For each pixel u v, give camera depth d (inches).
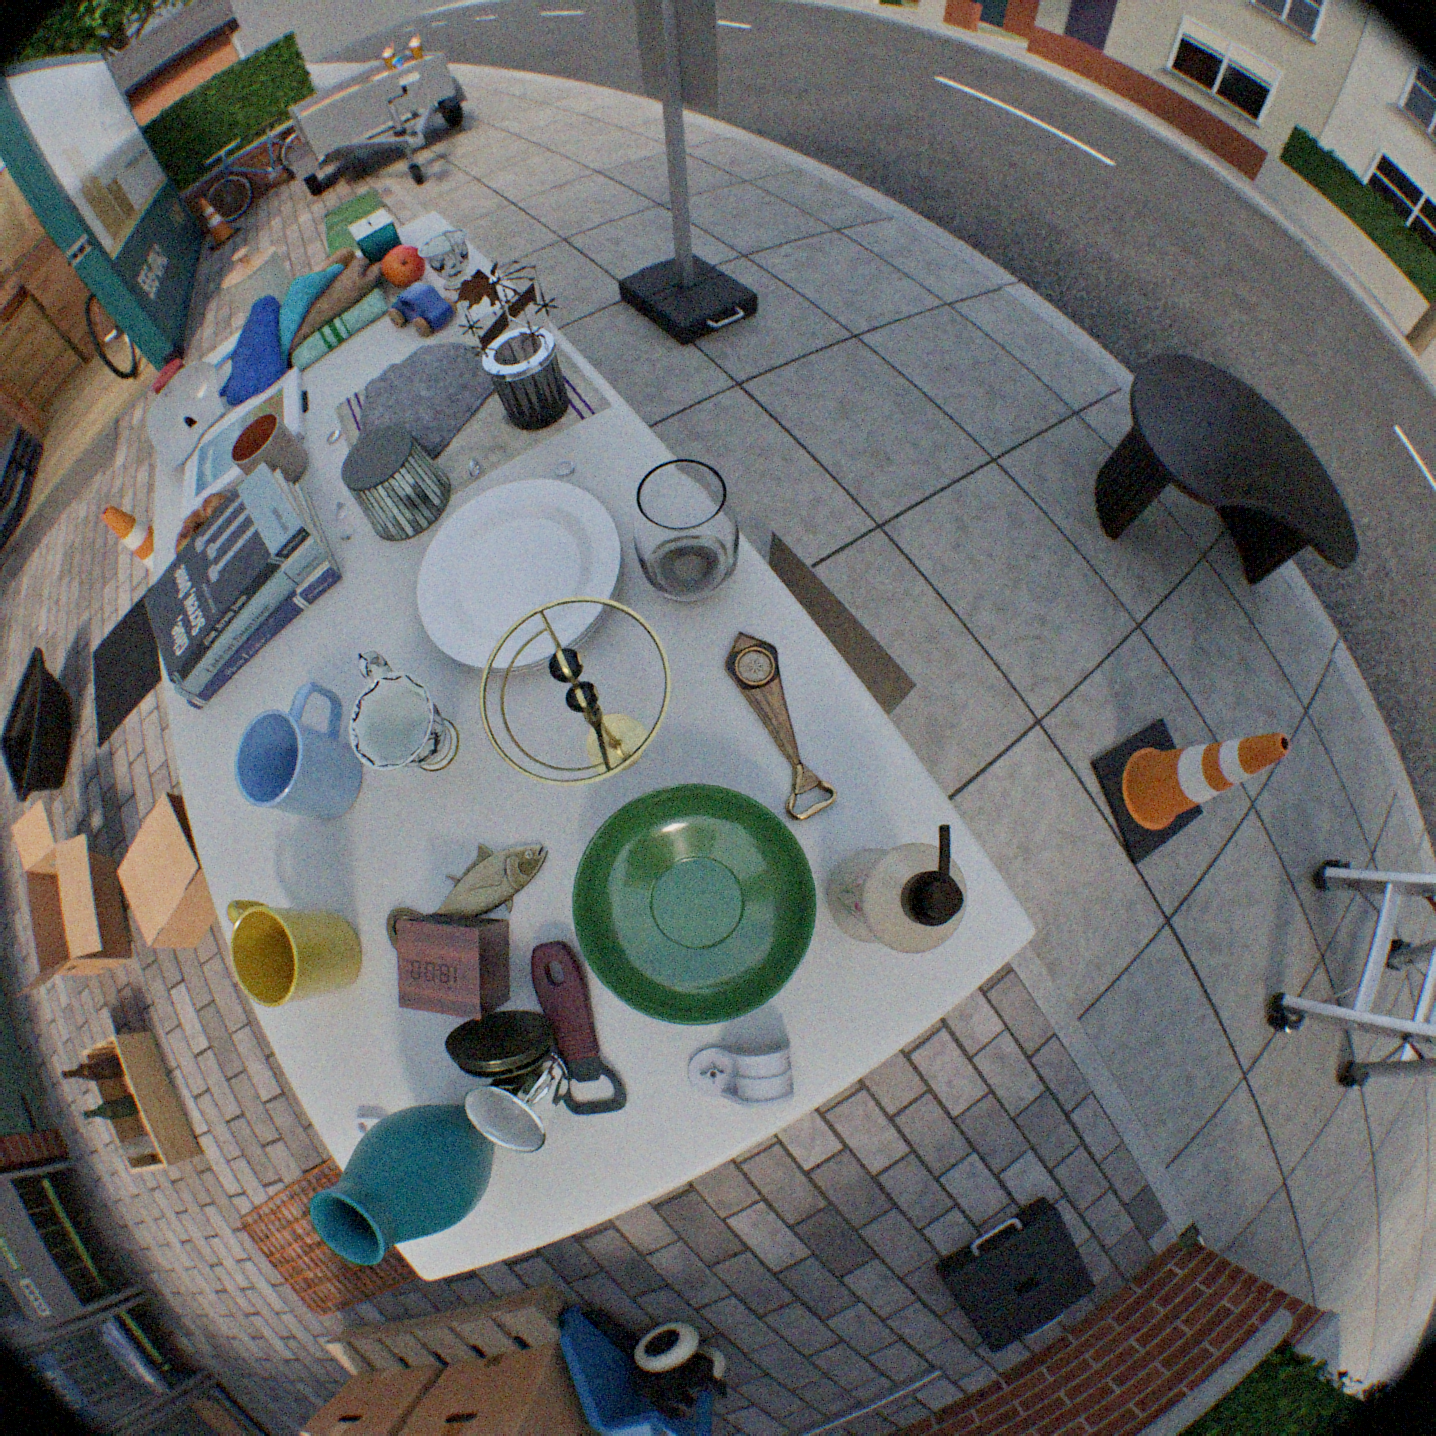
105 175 37.61
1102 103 139.07
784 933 16.51
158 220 67.62
